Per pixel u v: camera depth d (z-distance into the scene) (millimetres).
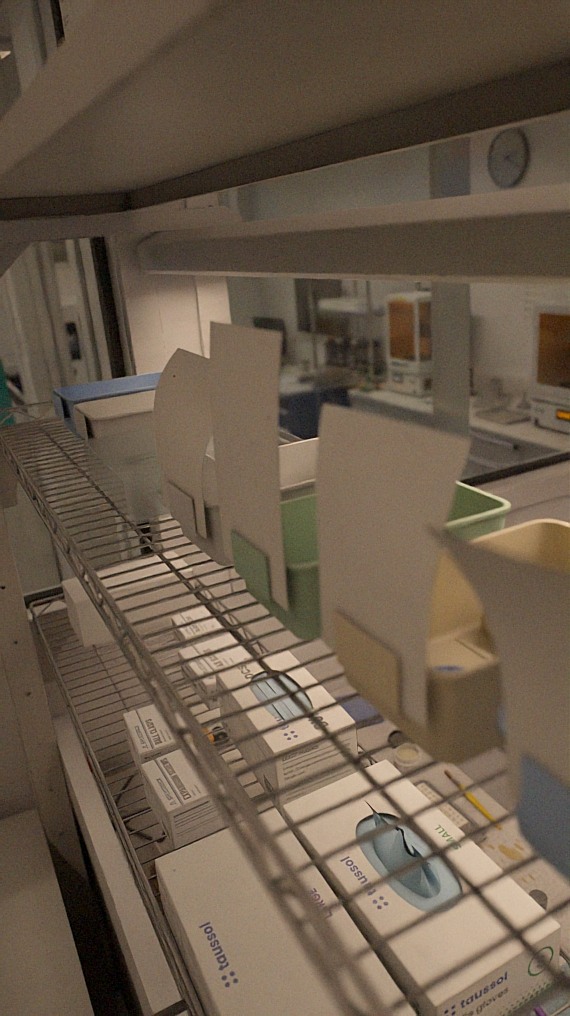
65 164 737
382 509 354
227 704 929
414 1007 569
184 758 848
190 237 1038
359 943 589
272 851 299
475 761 2076
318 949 288
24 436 1125
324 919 267
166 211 1214
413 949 581
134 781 1490
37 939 1165
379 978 561
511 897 618
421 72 430
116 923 1045
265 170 780
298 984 562
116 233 1188
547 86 444
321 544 410
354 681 429
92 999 1525
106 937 1660
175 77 387
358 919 629
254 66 378
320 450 394
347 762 380
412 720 378
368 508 363
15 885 1268
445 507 323
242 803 325
